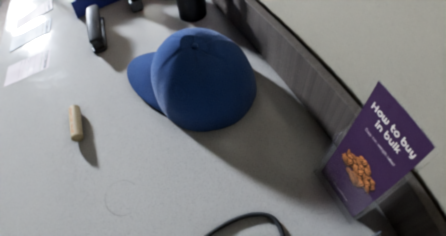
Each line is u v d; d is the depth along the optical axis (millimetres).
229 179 446
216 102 460
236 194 432
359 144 334
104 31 664
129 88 561
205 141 487
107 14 720
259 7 531
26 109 547
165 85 459
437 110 281
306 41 496
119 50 629
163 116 519
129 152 480
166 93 464
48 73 606
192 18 659
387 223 384
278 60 534
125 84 568
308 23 466
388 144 285
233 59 479
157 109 523
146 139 493
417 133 240
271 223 403
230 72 468
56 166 467
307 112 510
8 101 566
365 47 365
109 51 630
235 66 477
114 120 519
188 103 454
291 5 487
